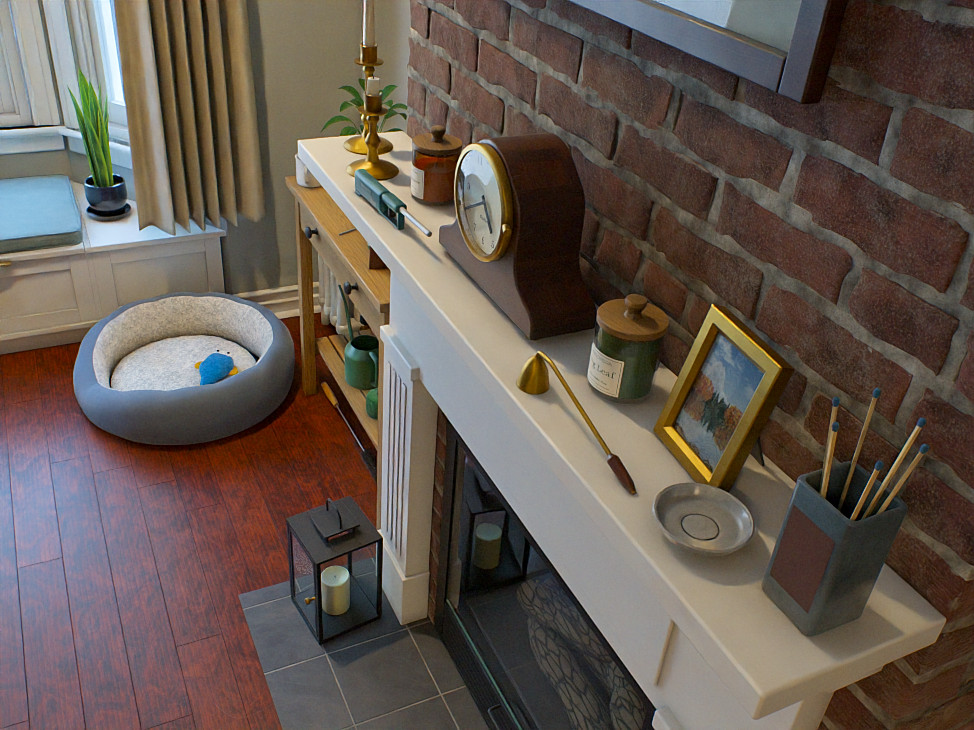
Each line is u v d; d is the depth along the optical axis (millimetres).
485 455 1610
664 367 1157
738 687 774
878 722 947
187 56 2709
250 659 2151
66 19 3104
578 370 1136
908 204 796
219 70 2787
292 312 3476
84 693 2042
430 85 1690
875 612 832
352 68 3107
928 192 775
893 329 834
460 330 1197
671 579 848
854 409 898
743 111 965
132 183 3333
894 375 845
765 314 984
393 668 2159
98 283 3116
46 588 2285
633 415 1064
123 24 2672
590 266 1289
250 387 2781
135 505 2556
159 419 2689
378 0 2863
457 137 1618
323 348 2939
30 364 3090
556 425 1036
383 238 1411
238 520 2536
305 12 2941
